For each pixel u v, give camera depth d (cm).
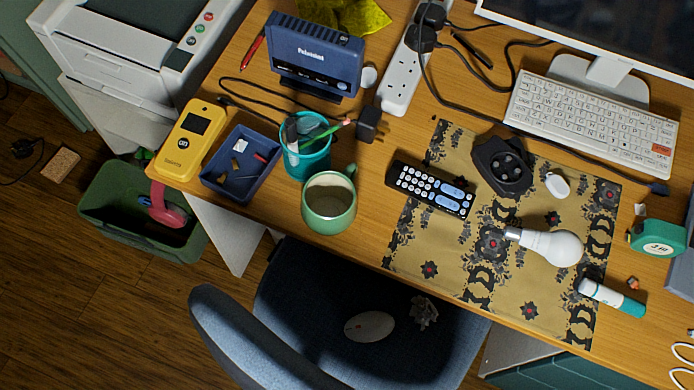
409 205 84.9
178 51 101.0
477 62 98.2
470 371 145.2
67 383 139.2
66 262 153.0
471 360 102.9
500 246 82.7
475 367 145.7
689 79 83.2
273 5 101.9
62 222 158.2
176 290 151.0
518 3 83.6
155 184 99.7
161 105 111.7
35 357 141.6
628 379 86.0
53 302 148.0
